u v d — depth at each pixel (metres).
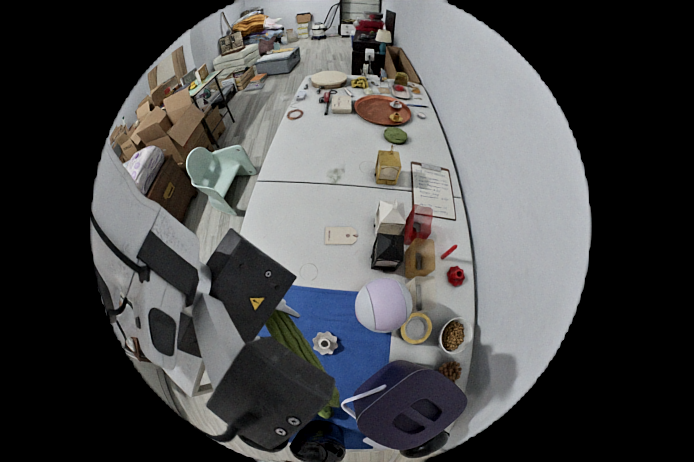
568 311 0.152
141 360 0.575
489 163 0.556
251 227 0.654
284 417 0.066
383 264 0.564
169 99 1.110
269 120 2.024
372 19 2.229
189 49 1.488
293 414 0.067
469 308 0.536
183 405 0.744
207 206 1.559
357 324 0.530
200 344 0.104
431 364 0.470
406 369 0.342
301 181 0.732
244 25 2.207
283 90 2.333
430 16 0.676
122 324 0.245
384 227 0.589
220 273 0.160
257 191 0.714
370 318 0.388
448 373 0.427
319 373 0.095
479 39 0.362
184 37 1.083
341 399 0.432
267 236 0.641
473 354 0.499
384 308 0.380
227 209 1.459
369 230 0.650
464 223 0.661
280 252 0.619
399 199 0.699
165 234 0.113
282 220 0.665
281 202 0.693
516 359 0.285
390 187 0.720
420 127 0.876
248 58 2.418
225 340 0.100
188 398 0.818
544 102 0.207
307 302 0.556
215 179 1.503
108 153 0.058
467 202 0.719
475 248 0.640
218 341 0.096
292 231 0.648
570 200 0.204
